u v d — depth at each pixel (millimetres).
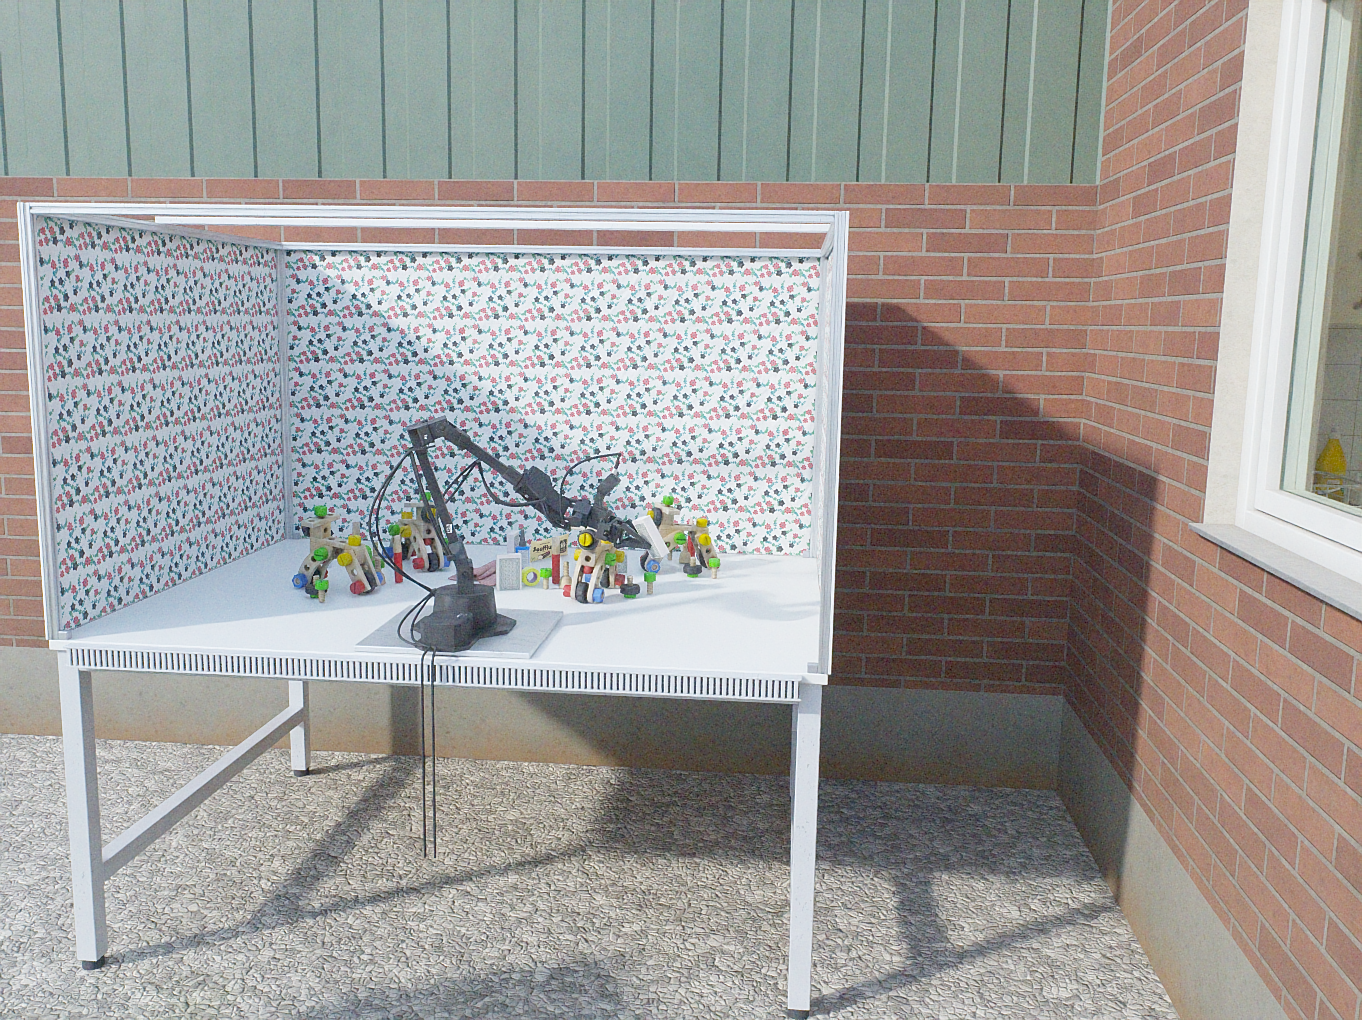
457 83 3529
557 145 3522
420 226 2754
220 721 3912
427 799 3521
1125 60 3155
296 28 3544
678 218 2207
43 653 3937
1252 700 2143
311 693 3866
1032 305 3459
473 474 3532
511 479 2516
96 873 2558
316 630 2566
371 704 3851
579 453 3493
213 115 3611
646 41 3451
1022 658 3620
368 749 3876
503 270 3431
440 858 3139
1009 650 3620
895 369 3525
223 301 3158
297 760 3666
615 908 2890
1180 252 2640
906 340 3509
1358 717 1743
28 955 2631
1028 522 3555
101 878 2578
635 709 3766
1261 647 2111
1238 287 2356
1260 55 2287
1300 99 2207
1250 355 2370
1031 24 3349
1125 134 3130
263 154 3618
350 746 3881
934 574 3607
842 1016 2457
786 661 2397
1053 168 3395
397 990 2522
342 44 3538
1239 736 2199
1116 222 3190
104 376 2623
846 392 3549
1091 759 3262
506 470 2514
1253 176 2322
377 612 2731
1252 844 2121
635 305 3411
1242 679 2194
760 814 3458
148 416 2808
